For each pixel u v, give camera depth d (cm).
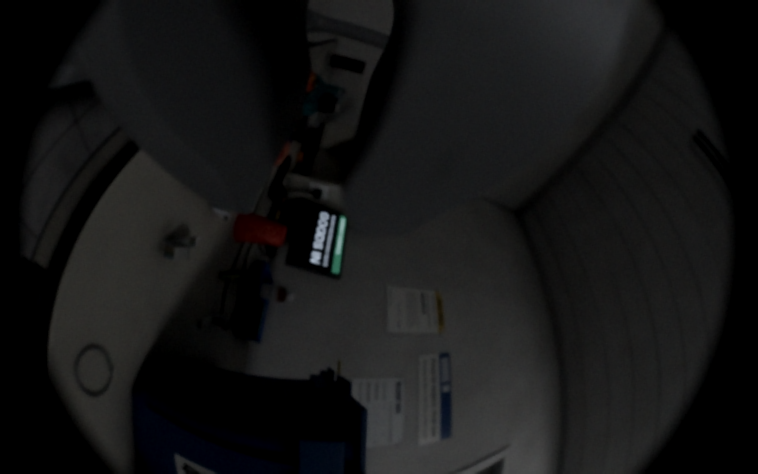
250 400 15.6
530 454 46.7
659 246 41.7
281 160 38.1
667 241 35.6
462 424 58.3
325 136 115.9
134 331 8.8
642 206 56.9
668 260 33.3
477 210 150.1
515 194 158.5
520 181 145.6
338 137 116.8
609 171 84.3
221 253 31.8
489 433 56.3
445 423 57.4
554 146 112.3
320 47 51.4
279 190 66.5
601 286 82.6
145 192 10.9
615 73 46.3
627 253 66.7
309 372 57.6
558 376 85.0
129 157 7.9
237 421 9.8
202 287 25.1
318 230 77.6
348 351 66.8
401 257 99.5
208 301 27.3
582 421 48.1
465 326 88.8
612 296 71.7
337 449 10.1
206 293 26.6
